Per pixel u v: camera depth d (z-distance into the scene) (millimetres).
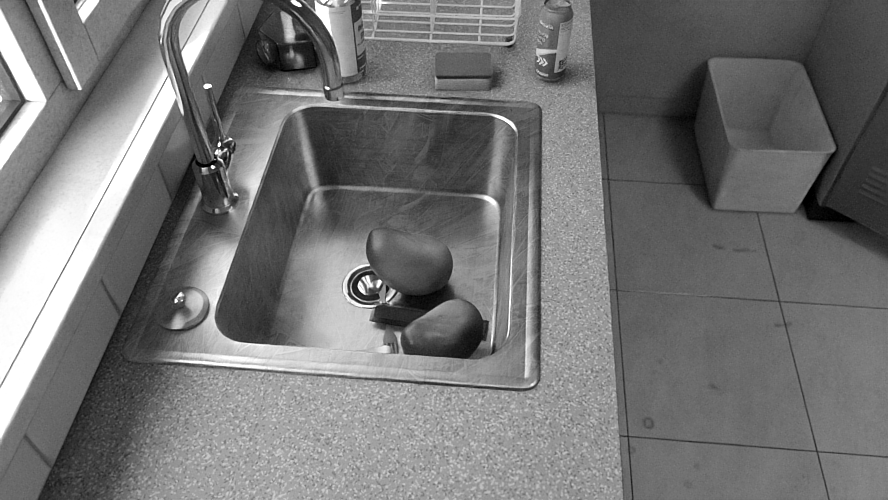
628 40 2407
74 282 805
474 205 1312
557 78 1255
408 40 1303
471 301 1176
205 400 872
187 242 1028
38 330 765
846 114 2088
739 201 2280
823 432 1834
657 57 2446
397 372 891
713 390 1910
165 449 832
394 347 1120
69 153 939
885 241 2237
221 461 823
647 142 2528
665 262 2186
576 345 921
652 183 2399
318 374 892
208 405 868
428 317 1023
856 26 2063
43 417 791
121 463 821
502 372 893
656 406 1881
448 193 1329
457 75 1225
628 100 2578
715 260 2190
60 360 772
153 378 891
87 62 964
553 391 879
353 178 1327
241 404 868
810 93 2282
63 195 891
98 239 846
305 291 1189
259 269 1101
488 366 898
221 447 834
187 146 1116
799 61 2411
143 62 1063
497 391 879
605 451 830
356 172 1317
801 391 1909
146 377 892
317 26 830
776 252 2210
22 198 884
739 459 1788
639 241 2239
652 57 2447
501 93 1244
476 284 1198
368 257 1115
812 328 2034
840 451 1801
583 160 1137
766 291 2116
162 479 809
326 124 1248
